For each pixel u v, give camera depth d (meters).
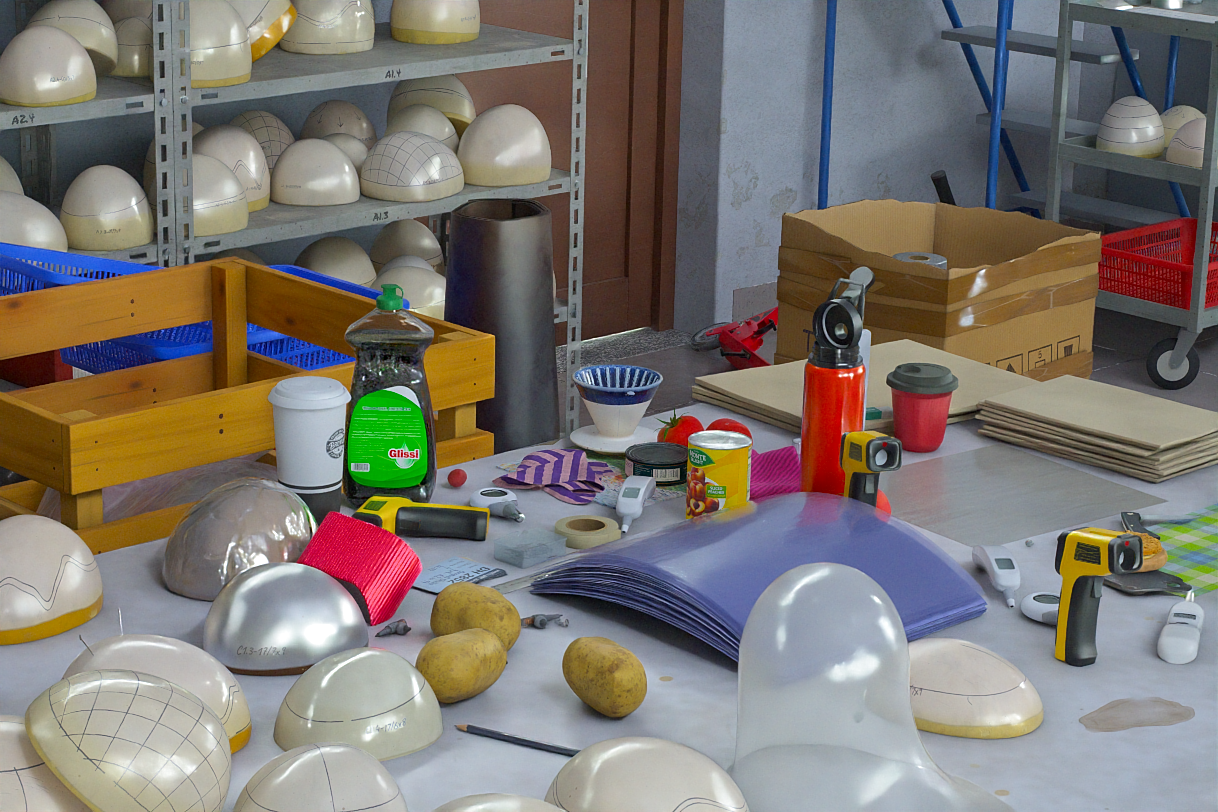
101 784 2.276
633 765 2.326
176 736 2.302
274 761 2.370
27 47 4.661
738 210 6.766
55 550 2.861
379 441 3.245
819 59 6.851
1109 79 7.554
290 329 4.028
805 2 6.768
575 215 6.647
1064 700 2.744
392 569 2.908
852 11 6.897
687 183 6.780
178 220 4.910
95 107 4.738
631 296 6.822
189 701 2.336
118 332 3.992
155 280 4.017
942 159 7.281
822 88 6.883
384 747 2.557
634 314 6.844
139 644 2.551
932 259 5.482
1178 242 6.915
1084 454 3.512
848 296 3.220
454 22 5.441
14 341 3.871
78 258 4.369
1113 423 3.517
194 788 2.305
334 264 5.455
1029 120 7.145
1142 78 7.467
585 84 5.538
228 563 2.950
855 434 3.116
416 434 3.242
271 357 4.272
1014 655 2.860
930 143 7.231
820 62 6.856
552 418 4.532
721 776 2.364
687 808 2.318
